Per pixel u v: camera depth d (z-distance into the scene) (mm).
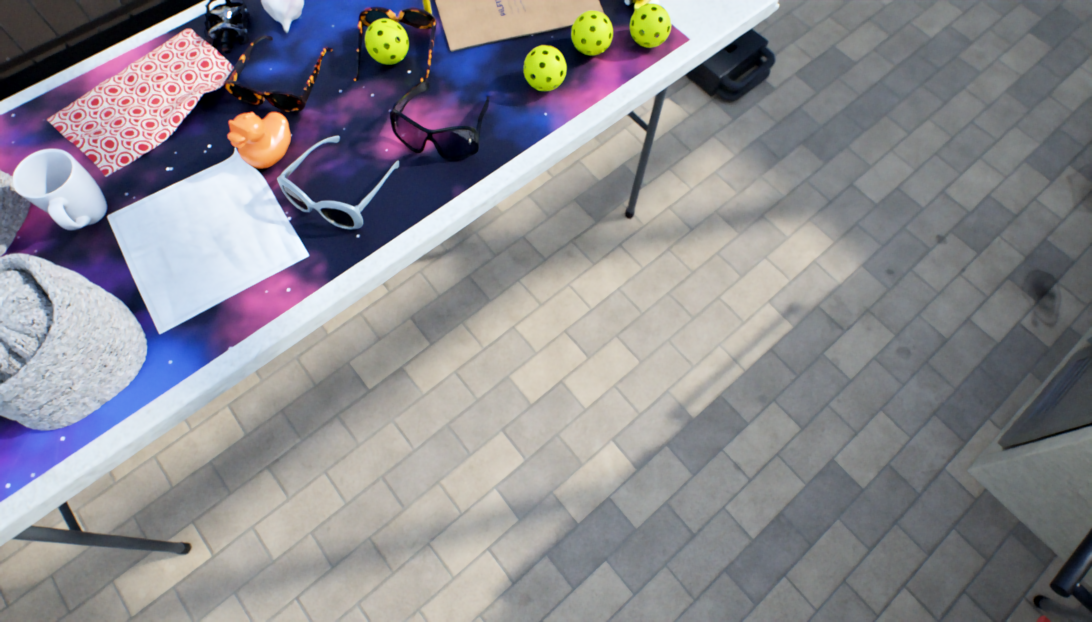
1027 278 1836
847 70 2144
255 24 1171
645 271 1814
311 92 1110
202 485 1544
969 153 2015
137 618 1424
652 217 1889
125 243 979
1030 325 1775
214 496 1535
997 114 2083
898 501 1571
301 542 1498
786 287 1805
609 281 1799
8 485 831
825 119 2056
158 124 1071
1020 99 2111
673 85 2098
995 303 1801
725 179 1951
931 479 1595
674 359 1708
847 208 1919
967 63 2171
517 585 1472
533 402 1650
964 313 1786
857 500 1569
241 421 1610
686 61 1166
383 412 1629
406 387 1658
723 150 1996
